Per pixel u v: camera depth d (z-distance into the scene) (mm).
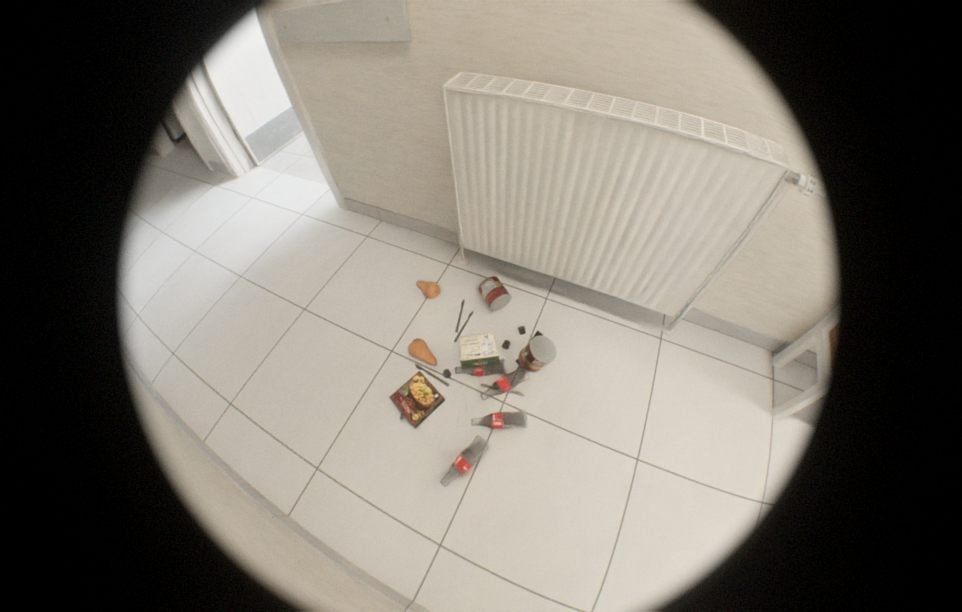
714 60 552
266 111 1834
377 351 1162
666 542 777
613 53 640
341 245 1480
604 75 685
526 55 724
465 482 907
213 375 1125
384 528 842
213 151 1793
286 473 928
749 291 944
